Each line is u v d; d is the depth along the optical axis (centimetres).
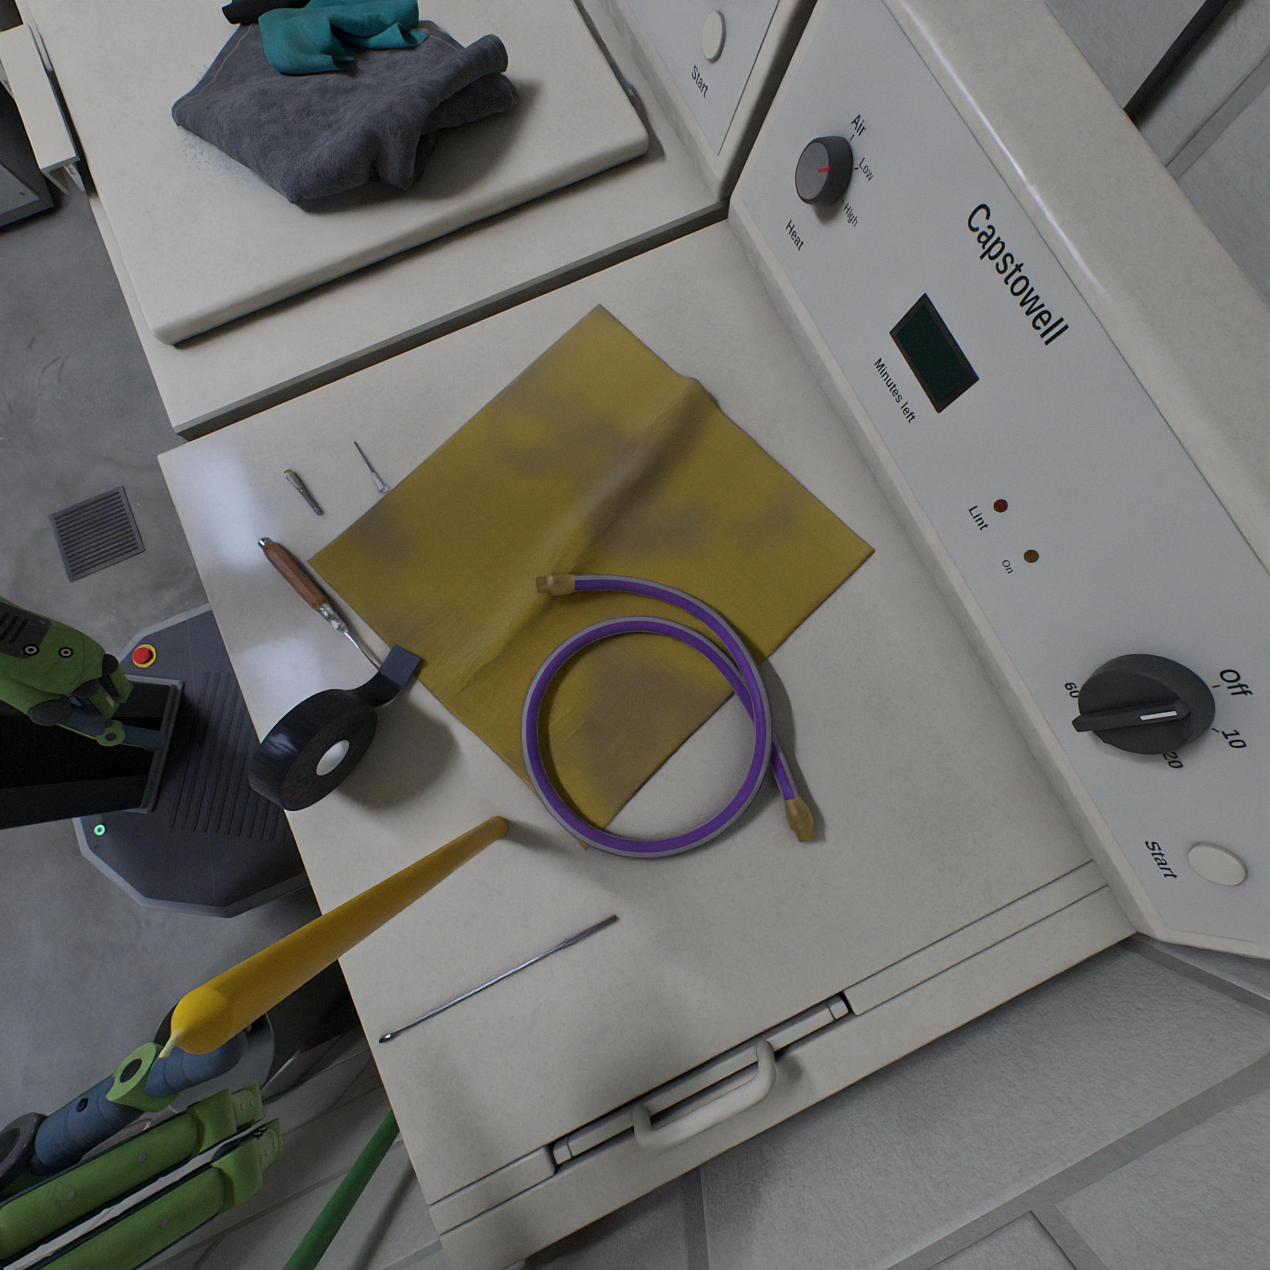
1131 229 29.1
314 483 45.7
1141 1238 26.4
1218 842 33.0
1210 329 28.2
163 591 138.6
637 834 41.3
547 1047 39.1
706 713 42.4
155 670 109.1
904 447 41.4
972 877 40.7
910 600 44.0
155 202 47.4
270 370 47.3
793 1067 38.8
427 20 50.2
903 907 40.4
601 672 43.1
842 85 36.3
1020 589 37.8
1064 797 40.8
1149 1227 26.6
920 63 32.2
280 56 46.0
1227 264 28.8
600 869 40.9
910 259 36.4
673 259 48.8
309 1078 103.7
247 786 105.4
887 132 34.9
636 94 51.5
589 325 47.7
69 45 49.9
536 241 49.2
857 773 41.9
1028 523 35.9
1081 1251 27.0
